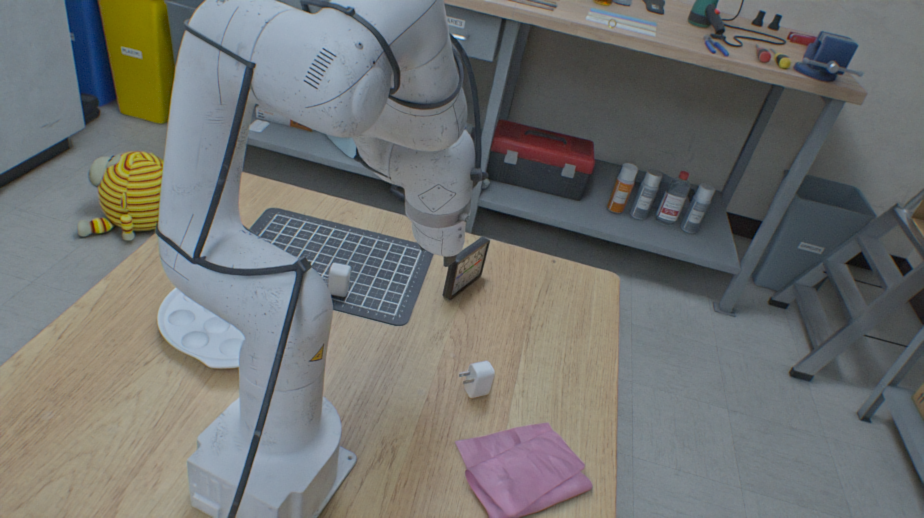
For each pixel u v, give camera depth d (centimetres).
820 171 278.0
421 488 74.0
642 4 237.5
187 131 53.8
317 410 64.4
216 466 63.1
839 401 218.7
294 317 54.7
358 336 92.1
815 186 263.6
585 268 116.4
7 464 67.6
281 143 252.4
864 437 206.6
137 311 88.4
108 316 86.7
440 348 93.1
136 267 95.5
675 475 180.7
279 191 119.0
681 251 240.0
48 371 77.9
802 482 186.9
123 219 212.5
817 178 261.9
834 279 230.2
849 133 267.3
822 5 244.8
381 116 62.0
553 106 287.2
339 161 249.1
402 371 88.1
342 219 115.2
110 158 219.1
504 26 219.4
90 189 240.4
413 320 96.9
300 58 46.7
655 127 282.7
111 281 92.2
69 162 252.2
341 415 80.3
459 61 60.1
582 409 88.4
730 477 183.6
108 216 218.5
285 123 264.9
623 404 199.5
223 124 55.0
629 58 269.6
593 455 82.3
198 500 65.2
